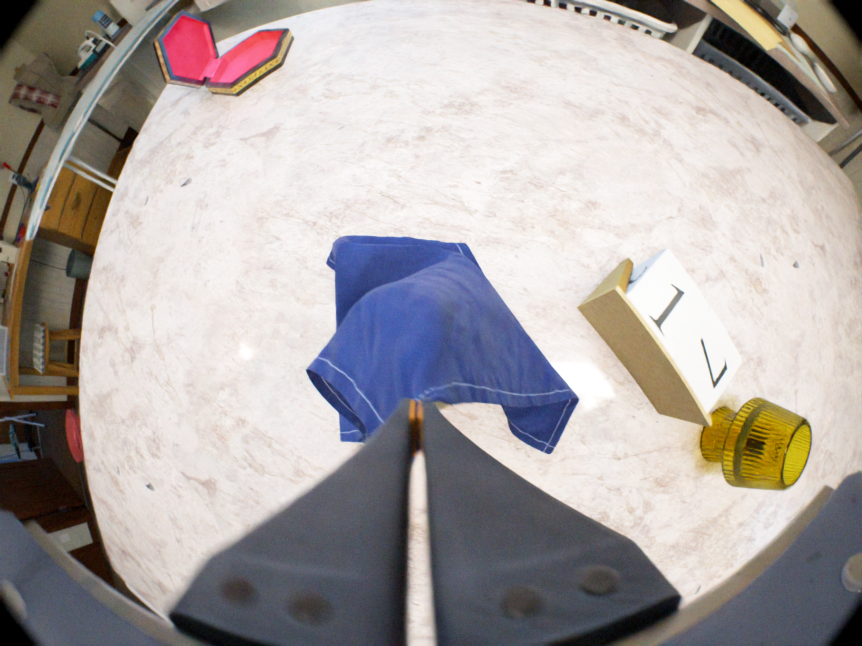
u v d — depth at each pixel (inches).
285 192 14.08
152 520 13.23
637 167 12.56
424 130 13.70
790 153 11.37
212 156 15.07
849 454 7.95
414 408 4.05
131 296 14.80
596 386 11.87
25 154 20.24
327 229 13.61
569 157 12.92
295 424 12.88
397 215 13.35
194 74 13.75
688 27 13.78
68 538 33.48
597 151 12.82
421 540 11.87
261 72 14.86
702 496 10.61
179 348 13.91
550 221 12.71
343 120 14.24
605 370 11.90
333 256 12.97
